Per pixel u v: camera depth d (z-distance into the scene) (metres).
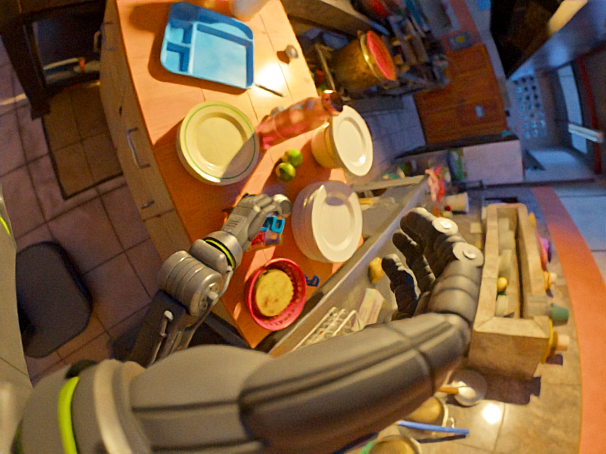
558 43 0.557
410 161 3.217
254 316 0.561
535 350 0.539
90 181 0.933
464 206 2.100
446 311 0.052
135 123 0.515
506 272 1.004
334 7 1.053
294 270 0.644
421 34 2.112
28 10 0.235
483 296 0.843
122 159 0.861
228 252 0.318
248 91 0.595
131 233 1.094
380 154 3.059
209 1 0.485
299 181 0.723
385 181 2.216
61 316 0.646
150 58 0.402
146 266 1.145
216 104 0.476
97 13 0.696
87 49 0.742
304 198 0.661
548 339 0.493
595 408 0.266
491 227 1.285
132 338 0.933
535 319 0.589
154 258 1.180
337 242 0.711
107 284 0.984
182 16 0.436
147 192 0.686
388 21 1.590
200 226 0.507
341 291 0.861
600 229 0.979
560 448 0.259
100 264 0.966
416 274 0.110
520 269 1.144
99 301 0.943
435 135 4.520
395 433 0.687
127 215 1.080
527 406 0.489
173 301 0.259
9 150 0.593
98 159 0.958
